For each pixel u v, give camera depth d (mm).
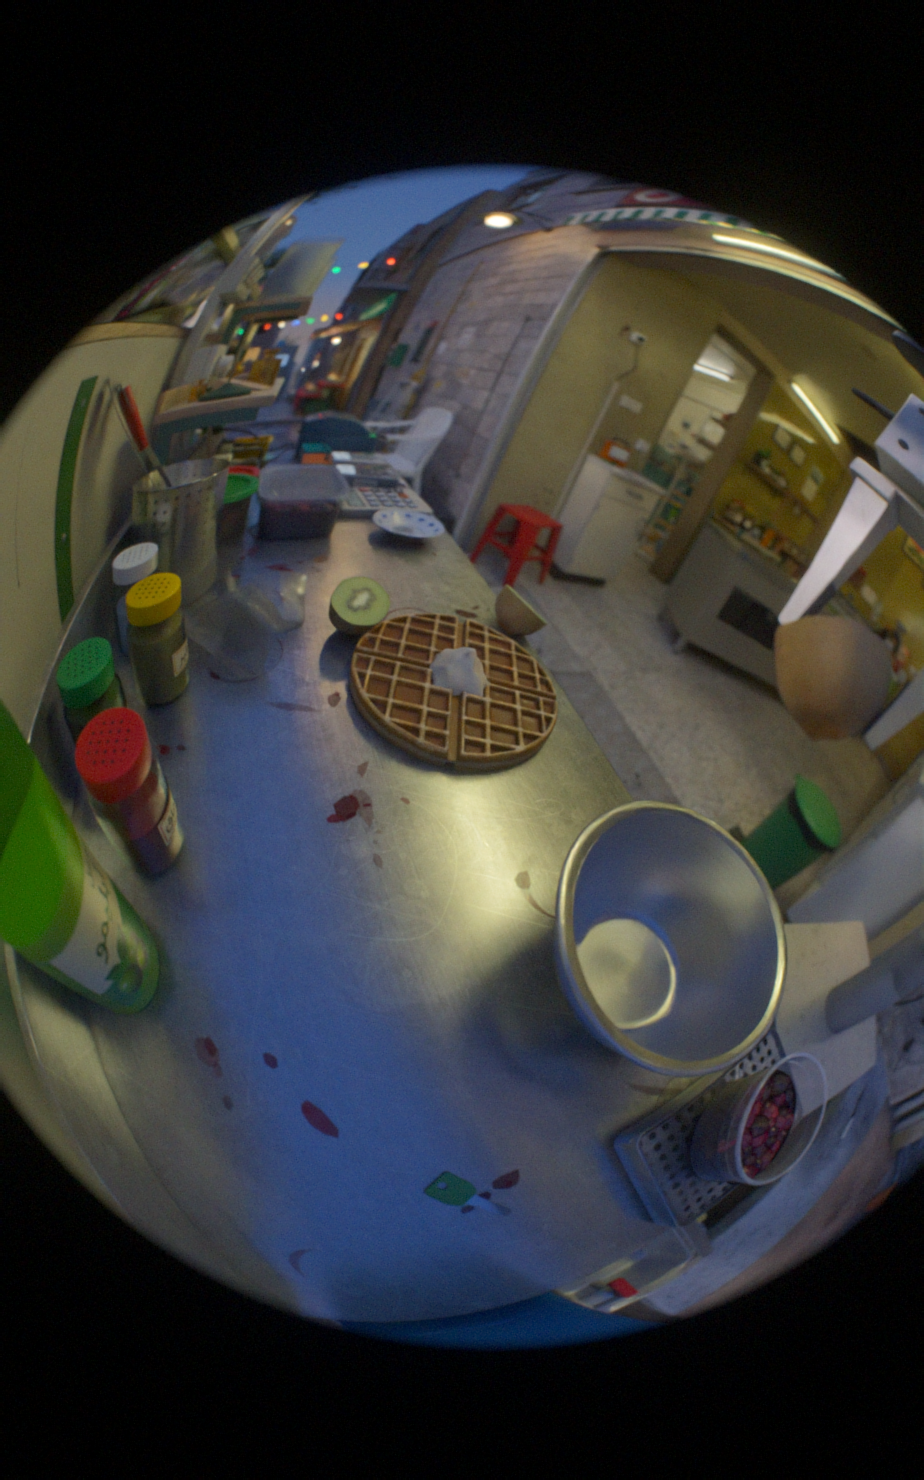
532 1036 225
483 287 1789
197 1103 126
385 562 501
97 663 168
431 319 2589
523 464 2252
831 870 1558
